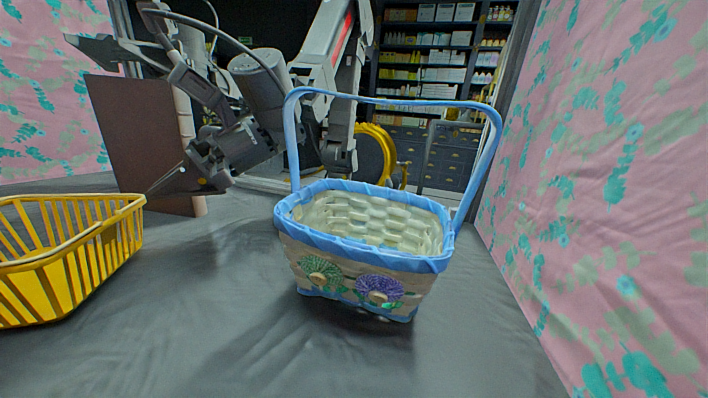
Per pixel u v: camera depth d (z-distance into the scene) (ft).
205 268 0.999
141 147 1.307
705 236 0.416
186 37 1.540
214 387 0.578
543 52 1.157
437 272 0.608
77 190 1.673
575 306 0.676
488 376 0.670
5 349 0.615
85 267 0.921
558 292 0.754
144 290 0.851
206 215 1.488
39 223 1.211
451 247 0.645
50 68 1.751
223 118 0.875
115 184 1.862
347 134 1.657
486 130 1.566
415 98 13.083
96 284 0.843
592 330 0.607
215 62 15.456
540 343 0.796
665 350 0.444
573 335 0.664
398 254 0.597
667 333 0.446
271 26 12.155
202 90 0.795
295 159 0.838
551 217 0.860
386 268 0.632
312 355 0.679
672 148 0.495
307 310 0.835
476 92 12.466
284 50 12.370
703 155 0.440
